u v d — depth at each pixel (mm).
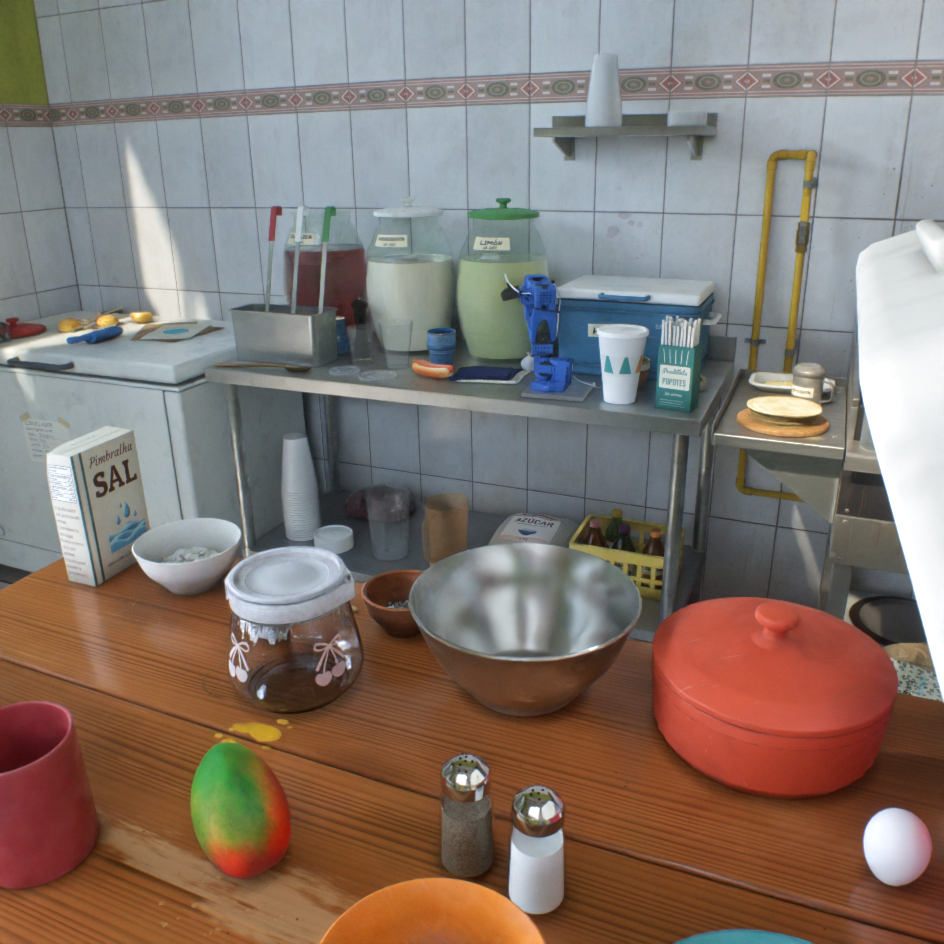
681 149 2246
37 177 3054
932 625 237
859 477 1664
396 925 480
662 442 2547
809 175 2037
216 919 527
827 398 1972
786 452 1694
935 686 1960
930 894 534
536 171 2423
